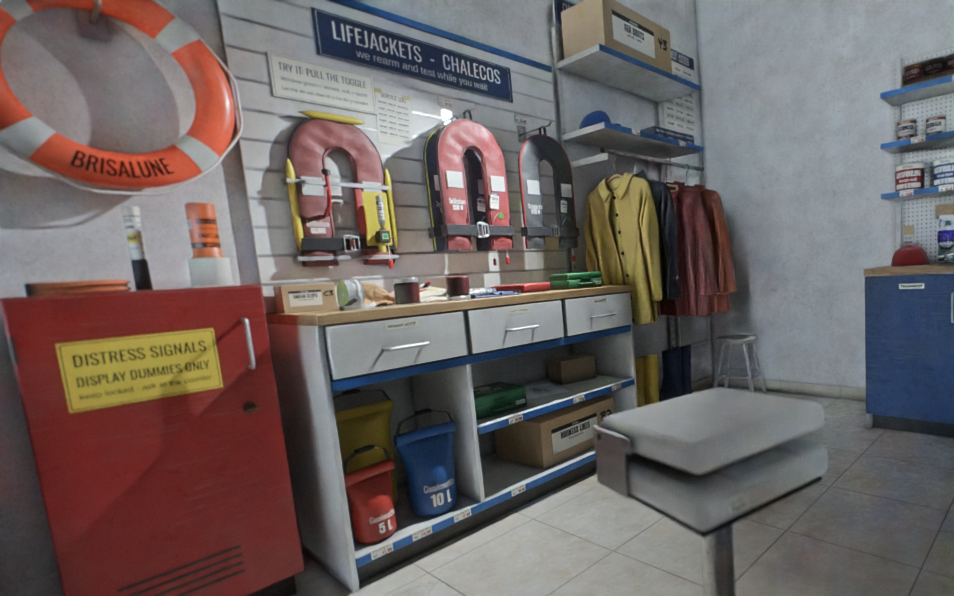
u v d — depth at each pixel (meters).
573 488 2.407
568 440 2.489
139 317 1.366
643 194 2.701
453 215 2.227
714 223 3.257
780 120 3.662
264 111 1.848
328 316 1.590
